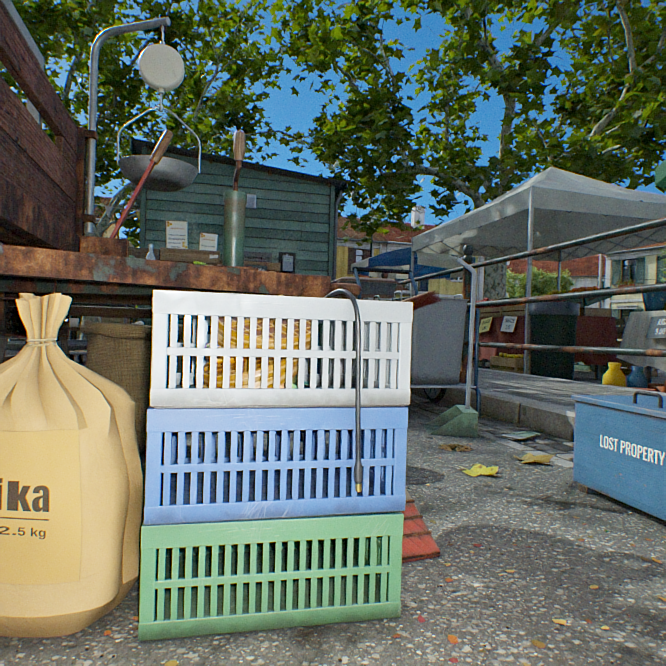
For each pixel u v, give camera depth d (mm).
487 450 2193
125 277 1255
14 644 765
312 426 827
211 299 783
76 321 4095
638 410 1405
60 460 778
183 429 780
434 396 3715
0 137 1346
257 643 785
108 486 814
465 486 1650
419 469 1845
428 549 1110
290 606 824
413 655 767
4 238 1662
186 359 776
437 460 1988
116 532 814
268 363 866
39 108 1713
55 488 769
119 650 758
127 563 878
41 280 1705
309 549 1118
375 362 1017
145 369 1915
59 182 1909
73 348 9991
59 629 783
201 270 1358
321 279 1567
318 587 952
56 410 788
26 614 759
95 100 2192
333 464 837
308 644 787
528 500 1526
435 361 3106
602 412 1551
